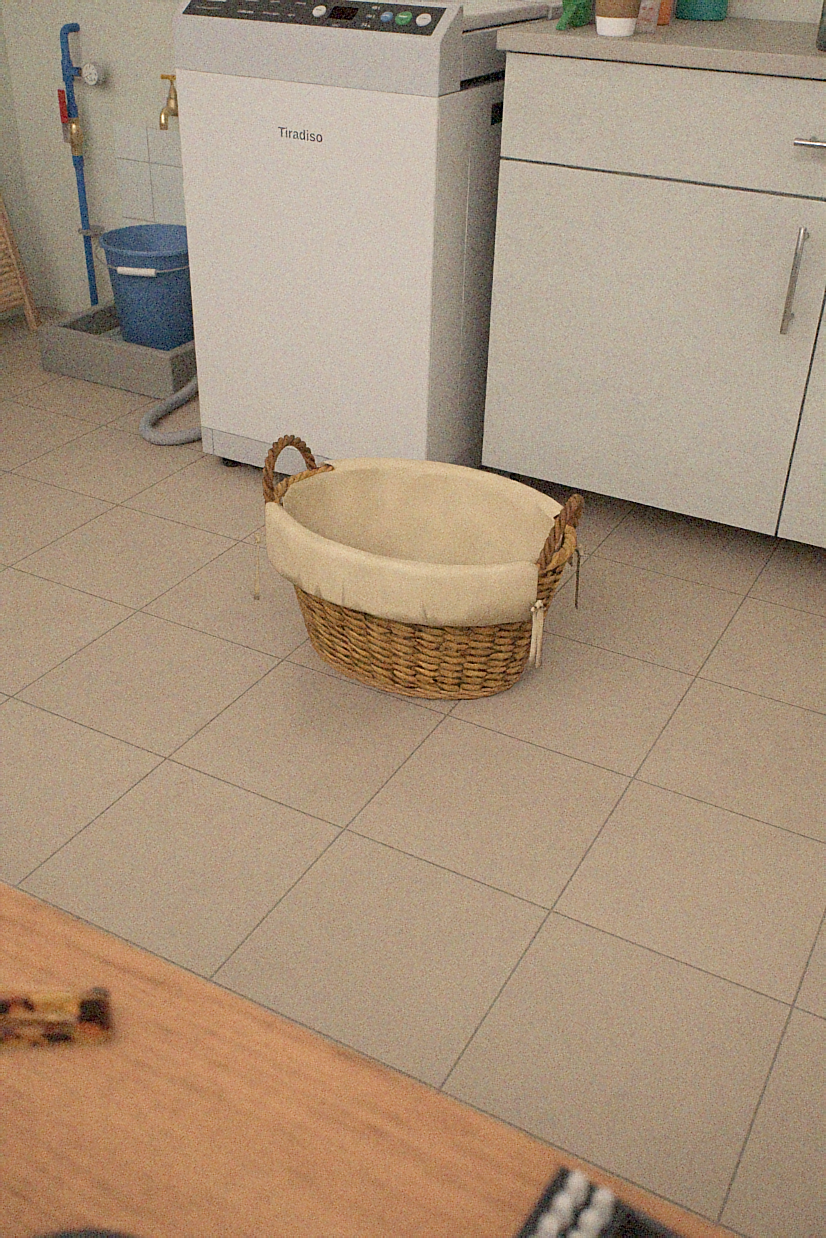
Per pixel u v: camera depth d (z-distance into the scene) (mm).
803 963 1427
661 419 2153
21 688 1865
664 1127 1233
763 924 1479
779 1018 1356
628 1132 1227
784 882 1543
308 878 1527
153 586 2142
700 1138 1223
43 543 2269
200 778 1690
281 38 2044
